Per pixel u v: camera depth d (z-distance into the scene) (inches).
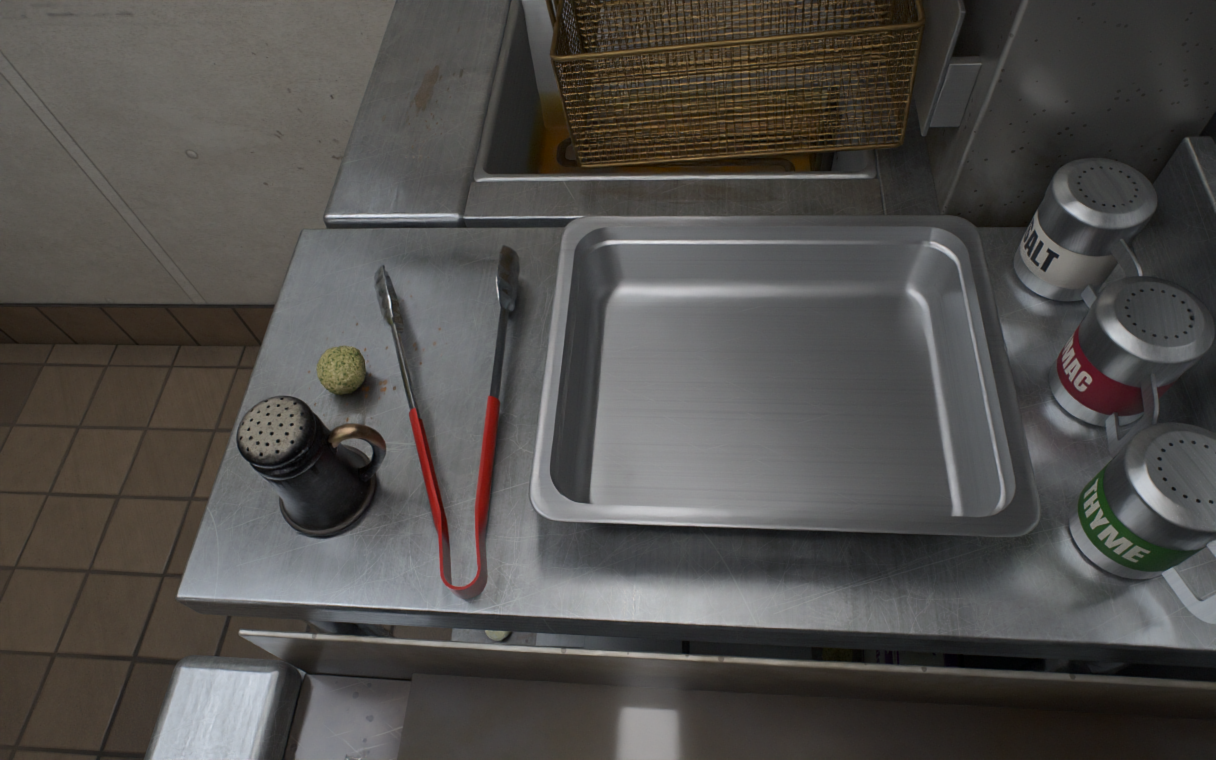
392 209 30.98
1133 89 23.57
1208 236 23.09
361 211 31.07
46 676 58.86
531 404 25.94
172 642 59.29
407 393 25.44
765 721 18.87
